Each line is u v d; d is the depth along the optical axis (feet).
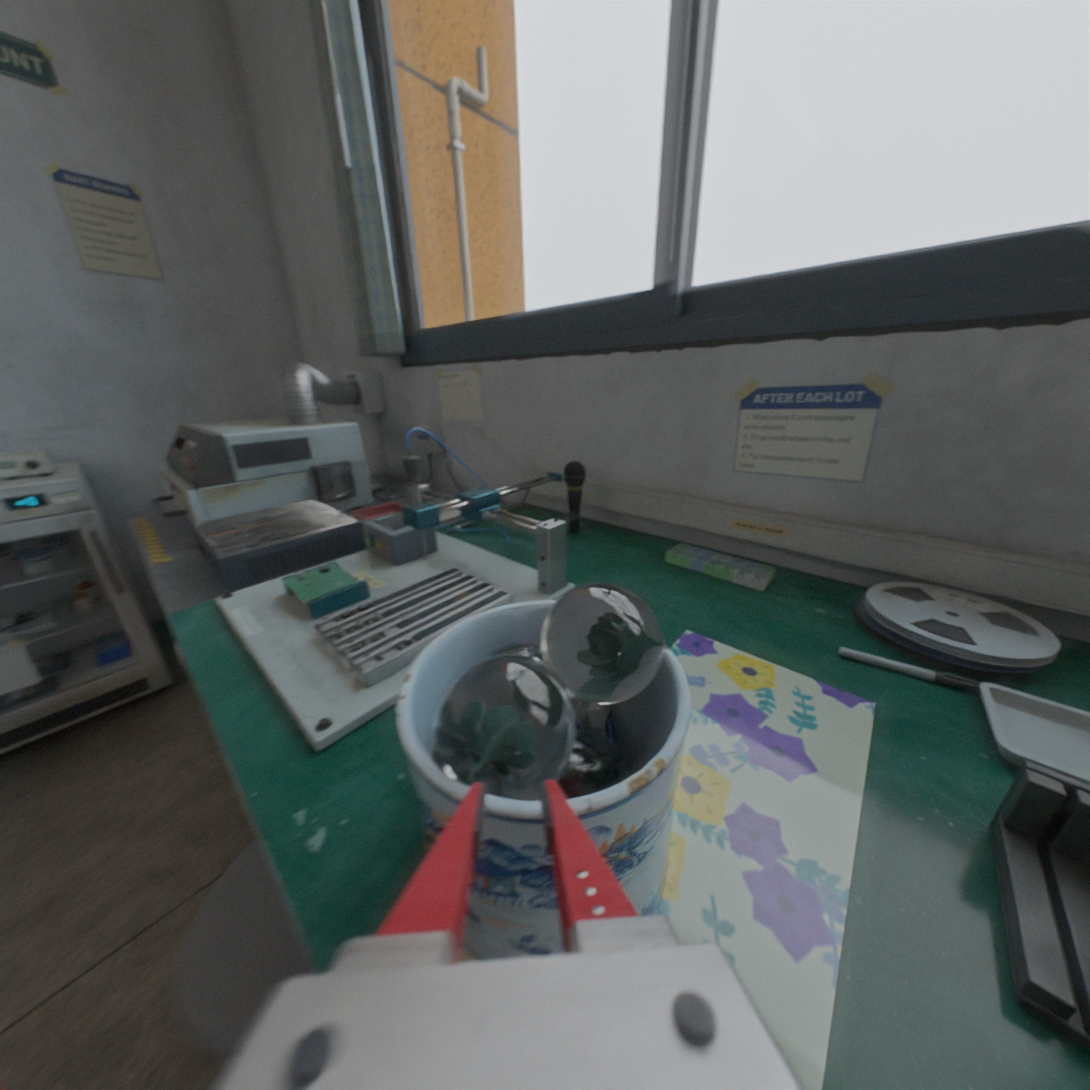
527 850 0.610
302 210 5.123
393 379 4.801
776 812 1.042
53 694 4.195
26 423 4.556
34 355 4.496
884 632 1.693
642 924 0.273
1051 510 1.681
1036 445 1.659
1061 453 1.622
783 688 1.456
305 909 0.867
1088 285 1.477
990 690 1.374
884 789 1.096
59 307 4.553
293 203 5.228
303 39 4.140
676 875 0.913
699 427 2.554
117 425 5.085
